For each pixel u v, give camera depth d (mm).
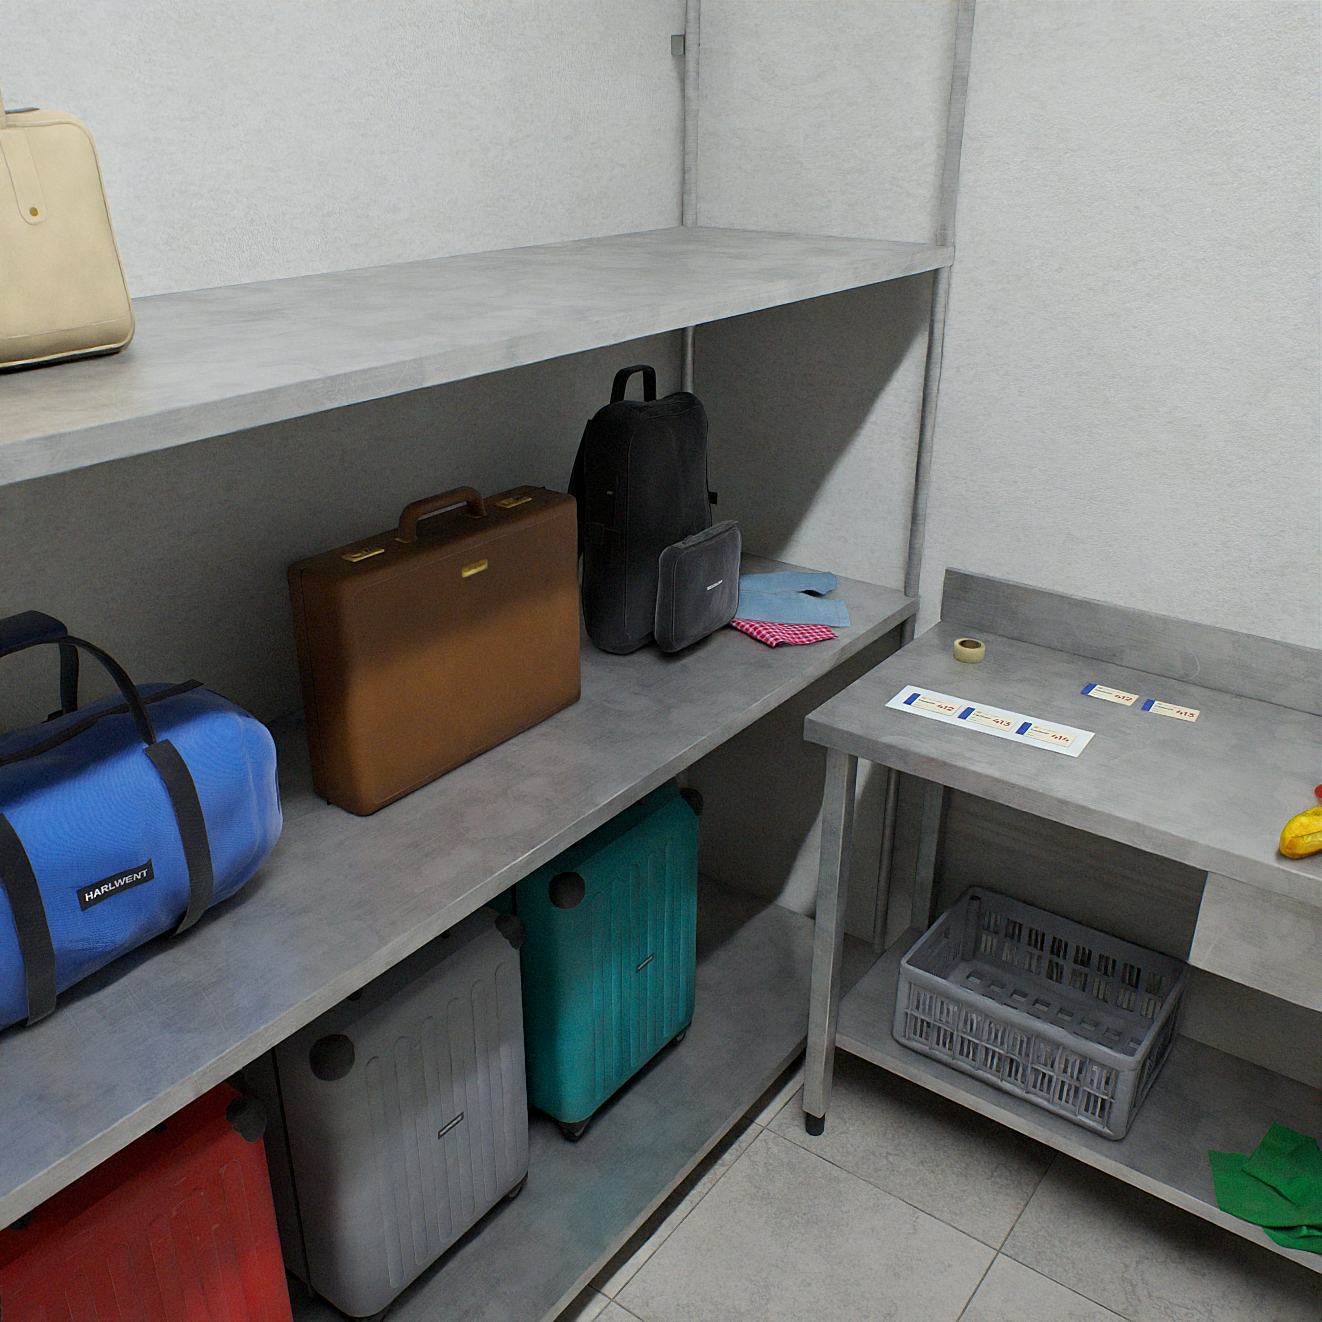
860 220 2146
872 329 2199
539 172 2000
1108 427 2012
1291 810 1691
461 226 1897
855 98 2081
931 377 2094
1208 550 1983
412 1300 1836
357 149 1711
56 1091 1138
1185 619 2040
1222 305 1854
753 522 2487
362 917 1379
